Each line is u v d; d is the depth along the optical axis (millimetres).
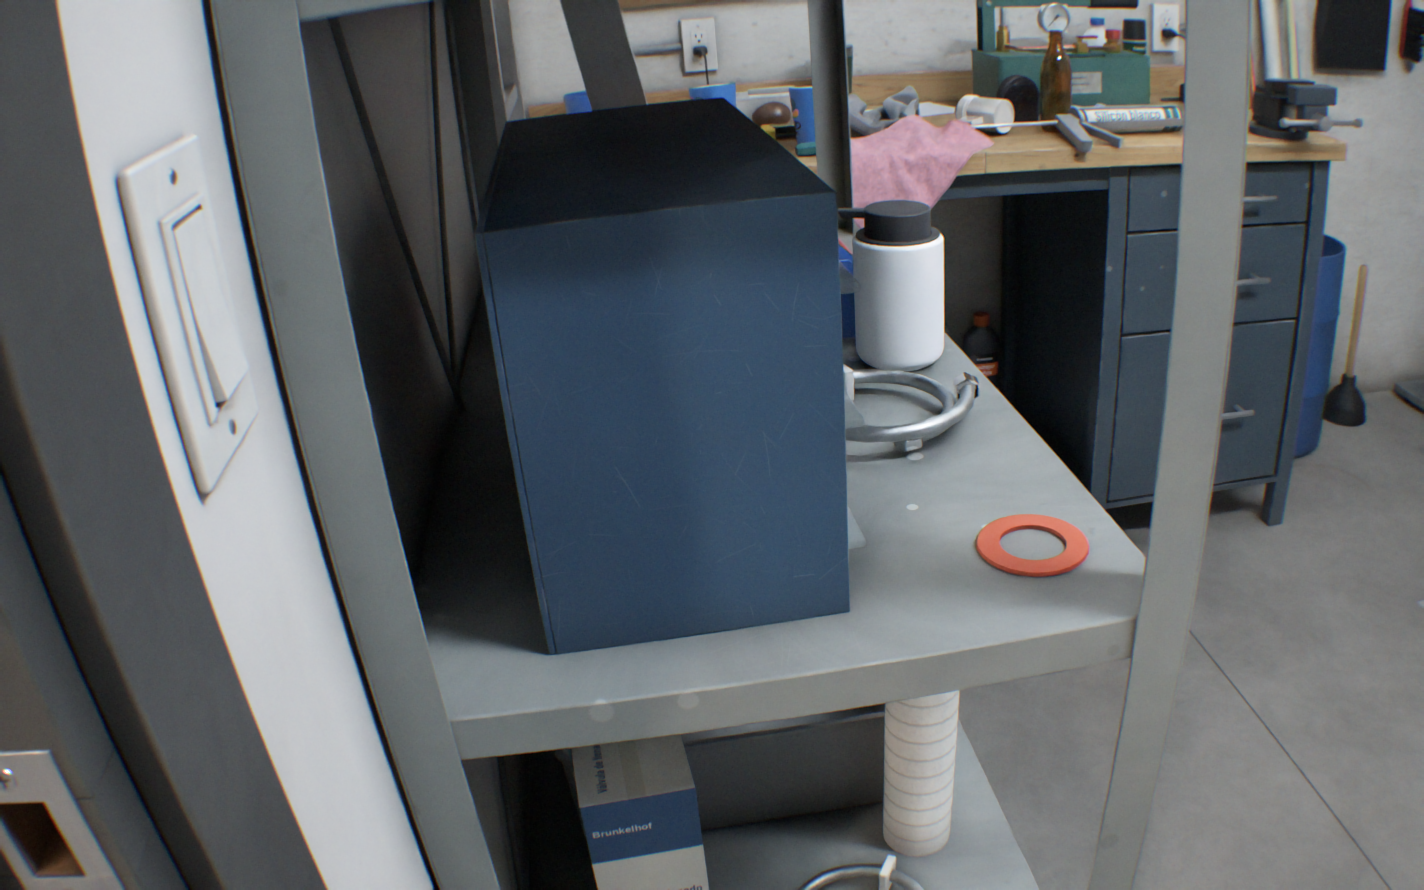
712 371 538
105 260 262
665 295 518
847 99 1244
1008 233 2489
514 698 565
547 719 559
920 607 614
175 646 282
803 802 993
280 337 448
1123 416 2144
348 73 586
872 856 949
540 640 611
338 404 466
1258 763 1673
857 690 578
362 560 501
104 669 247
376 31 749
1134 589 609
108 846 248
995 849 941
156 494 284
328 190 581
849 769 980
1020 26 2344
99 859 249
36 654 227
